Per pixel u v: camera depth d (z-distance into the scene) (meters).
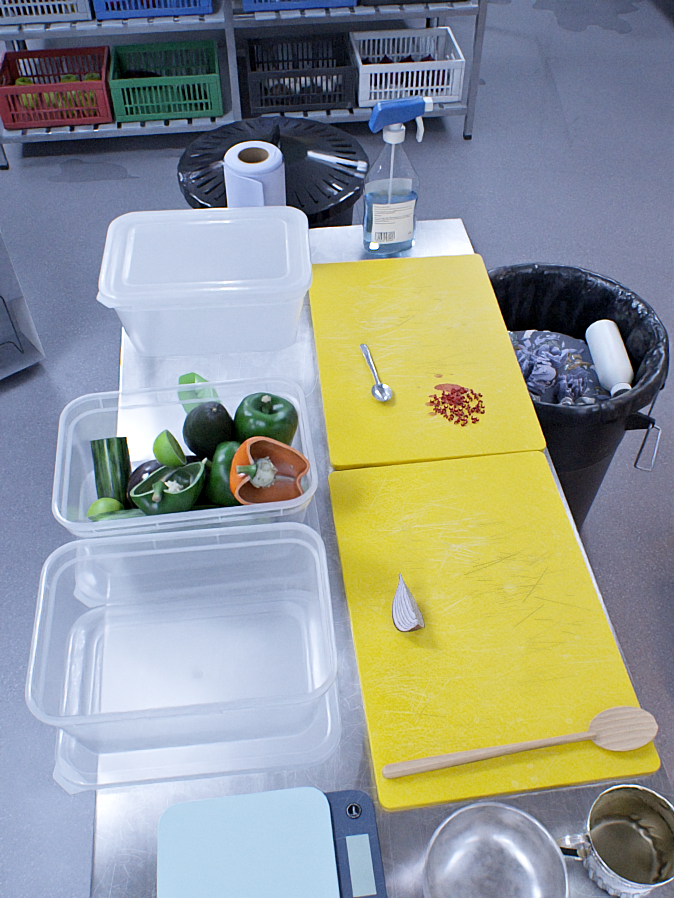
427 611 1.047
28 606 2.100
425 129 3.575
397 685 0.984
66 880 1.696
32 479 2.358
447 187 3.293
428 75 3.559
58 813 1.780
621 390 1.842
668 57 4.011
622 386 1.842
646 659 2.009
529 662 1.003
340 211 2.177
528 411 1.265
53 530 2.247
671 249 3.041
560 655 1.009
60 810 1.784
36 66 3.410
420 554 1.101
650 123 3.613
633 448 2.434
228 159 1.388
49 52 3.372
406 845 0.882
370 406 1.271
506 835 0.856
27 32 3.009
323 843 0.865
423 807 0.907
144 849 0.879
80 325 2.773
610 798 0.859
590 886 0.857
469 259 1.501
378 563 1.092
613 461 2.403
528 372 1.909
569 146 3.490
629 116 3.650
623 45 4.090
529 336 2.035
